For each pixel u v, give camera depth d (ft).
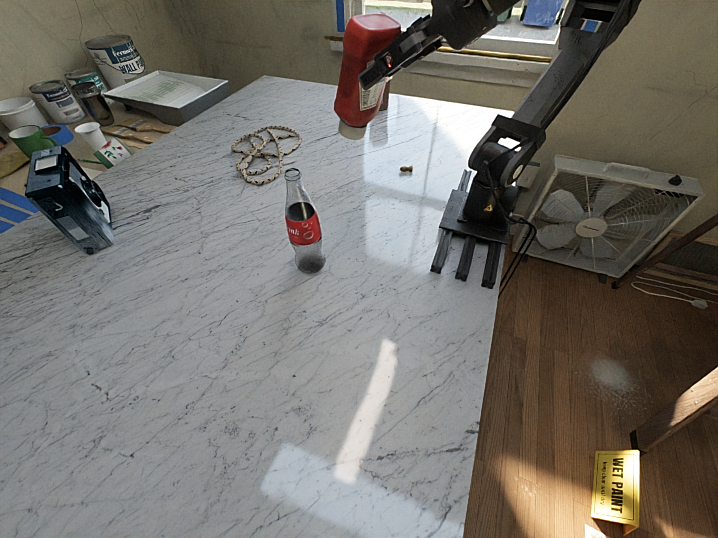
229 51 5.487
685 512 3.220
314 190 2.503
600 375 4.154
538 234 5.118
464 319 1.711
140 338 1.665
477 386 1.474
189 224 2.257
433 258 2.007
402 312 1.746
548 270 5.345
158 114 3.790
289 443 1.330
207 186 2.560
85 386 1.501
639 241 4.886
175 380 1.514
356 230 2.189
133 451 1.319
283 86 3.948
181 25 5.317
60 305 1.811
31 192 1.716
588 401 3.944
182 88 4.250
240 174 2.668
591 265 5.273
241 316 1.745
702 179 4.199
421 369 1.532
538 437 3.689
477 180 1.929
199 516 1.175
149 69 5.034
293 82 4.031
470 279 1.891
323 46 4.826
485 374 1.511
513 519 3.204
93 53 3.974
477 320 1.706
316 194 2.468
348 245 2.095
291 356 1.586
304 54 5.026
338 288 1.862
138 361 1.580
